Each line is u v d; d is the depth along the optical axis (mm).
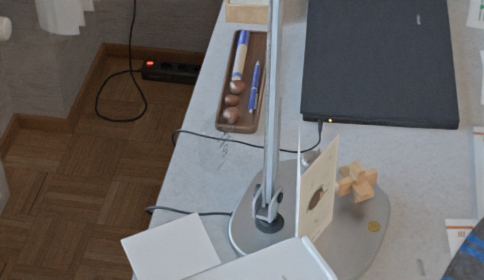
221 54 1736
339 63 1676
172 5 2809
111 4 2844
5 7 2454
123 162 2614
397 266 1370
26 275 2325
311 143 1561
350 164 1412
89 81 2825
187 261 1142
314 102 1599
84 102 2783
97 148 2655
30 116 2696
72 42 2667
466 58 1724
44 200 2510
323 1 1816
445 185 1489
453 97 1607
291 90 1660
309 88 1626
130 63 2826
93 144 2667
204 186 1490
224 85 1648
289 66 1709
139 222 2451
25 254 2374
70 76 2683
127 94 2825
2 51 2558
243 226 1407
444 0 1817
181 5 2803
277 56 1212
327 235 1393
